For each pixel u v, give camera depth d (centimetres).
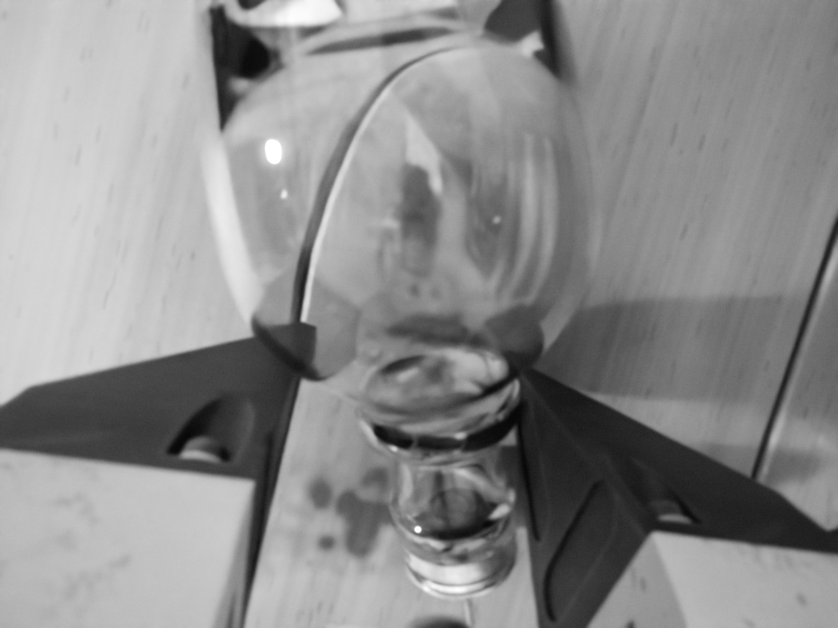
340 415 13.8
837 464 15.5
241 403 8.5
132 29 12.3
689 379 14.7
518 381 11.6
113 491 5.8
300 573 14.1
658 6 13.6
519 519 14.6
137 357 13.1
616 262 14.2
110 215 12.7
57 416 7.0
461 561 11.6
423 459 10.2
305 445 13.8
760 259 14.6
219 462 6.7
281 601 14.1
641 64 13.7
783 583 6.7
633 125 13.8
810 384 15.1
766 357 14.9
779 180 14.4
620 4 13.5
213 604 5.1
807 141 14.4
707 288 14.5
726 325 14.7
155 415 7.5
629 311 14.3
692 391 14.8
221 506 5.9
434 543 11.4
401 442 10.3
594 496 8.7
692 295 14.5
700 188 14.2
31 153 12.4
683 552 6.8
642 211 14.1
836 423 15.3
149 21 12.4
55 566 5.1
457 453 10.2
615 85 13.7
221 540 5.6
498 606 14.8
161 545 5.4
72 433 6.7
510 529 12.0
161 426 7.3
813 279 14.8
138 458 6.5
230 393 8.6
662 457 9.7
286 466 13.8
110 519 5.5
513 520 11.9
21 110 12.3
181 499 5.9
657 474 8.9
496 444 10.6
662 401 14.7
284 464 13.7
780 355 14.9
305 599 14.2
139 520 5.6
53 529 5.3
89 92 12.4
